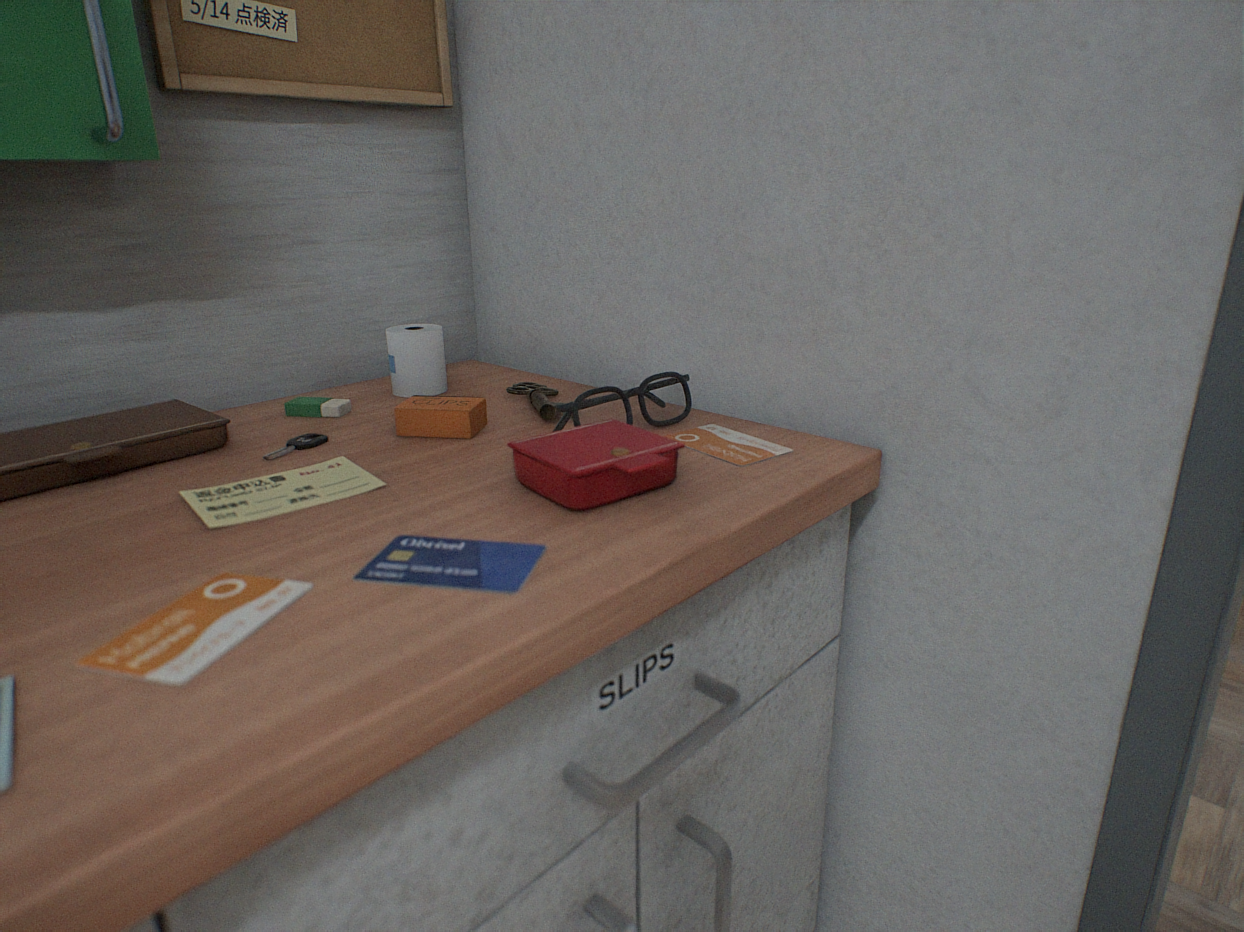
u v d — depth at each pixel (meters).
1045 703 0.571
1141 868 0.552
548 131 0.757
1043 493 0.537
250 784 0.270
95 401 0.647
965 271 0.535
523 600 0.381
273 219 0.718
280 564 0.420
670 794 0.508
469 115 0.826
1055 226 0.493
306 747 0.285
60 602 0.385
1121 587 0.519
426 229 0.831
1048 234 0.497
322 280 0.762
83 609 0.379
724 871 0.504
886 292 0.575
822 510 0.534
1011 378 0.532
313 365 0.774
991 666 0.592
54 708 0.308
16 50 0.500
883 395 0.596
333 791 0.295
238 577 0.405
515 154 0.794
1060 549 0.538
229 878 0.294
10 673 0.330
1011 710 0.590
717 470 0.546
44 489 0.521
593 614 0.382
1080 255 0.488
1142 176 0.458
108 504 0.501
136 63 0.546
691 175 0.662
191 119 0.654
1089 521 0.522
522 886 0.419
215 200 0.680
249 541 0.447
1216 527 0.473
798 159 0.595
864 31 0.541
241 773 0.273
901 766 0.667
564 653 0.373
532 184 0.789
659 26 0.647
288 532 0.458
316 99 0.713
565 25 0.712
